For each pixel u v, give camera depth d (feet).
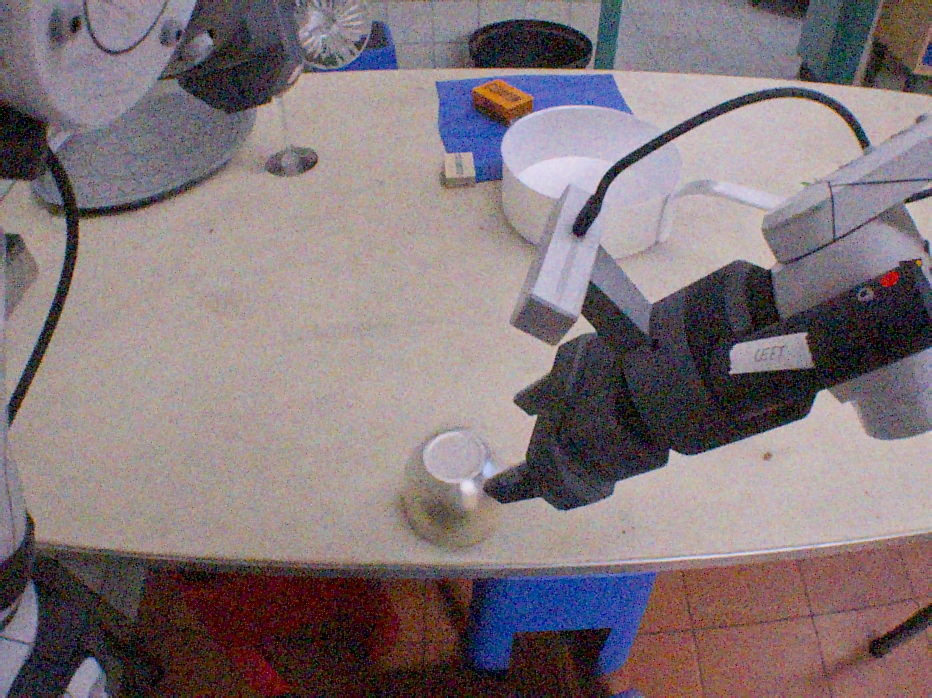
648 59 8.953
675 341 1.034
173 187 2.533
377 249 2.361
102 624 3.312
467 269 2.291
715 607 3.832
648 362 1.069
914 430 0.850
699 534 1.619
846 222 0.831
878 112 3.187
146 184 2.640
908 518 1.619
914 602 3.747
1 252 0.473
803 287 0.891
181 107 3.094
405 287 2.229
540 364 2.005
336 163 2.740
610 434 1.133
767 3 10.912
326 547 1.596
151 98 3.179
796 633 3.682
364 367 1.993
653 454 1.160
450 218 2.483
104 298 2.191
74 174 2.716
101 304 2.170
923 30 5.807
